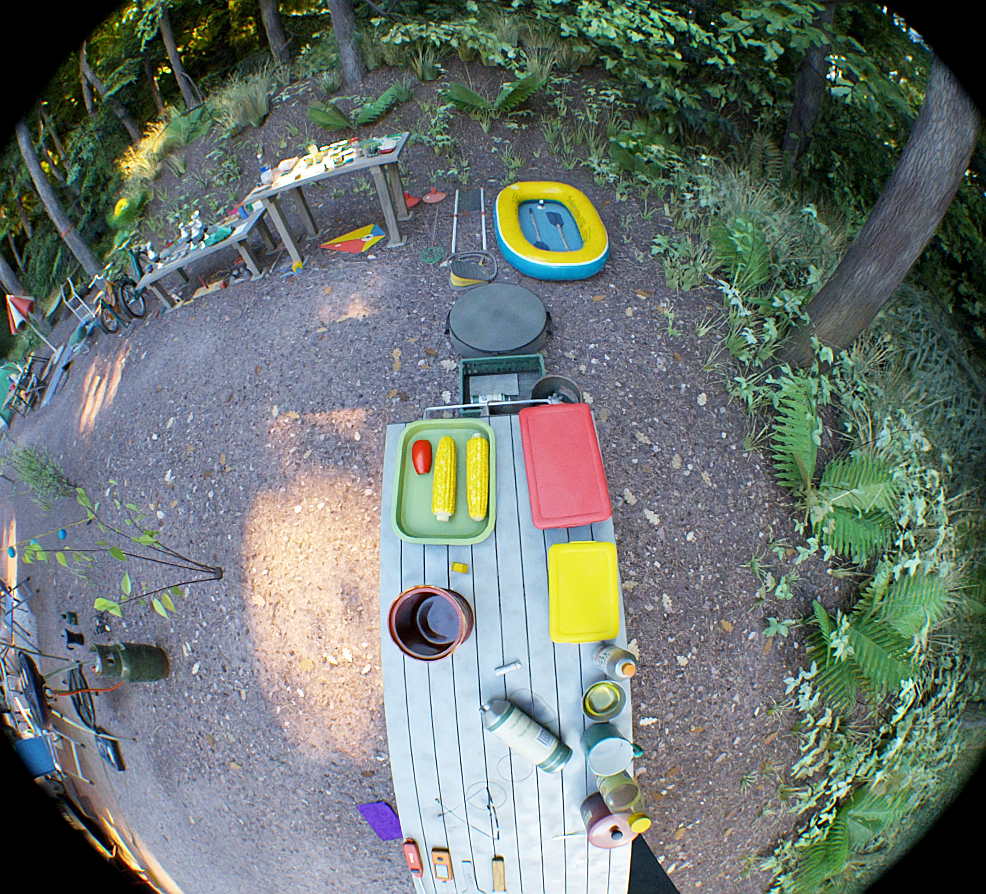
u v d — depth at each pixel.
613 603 0.571
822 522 1.285
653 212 2.404
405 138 1.869
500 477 0.744
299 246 2.512
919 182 0.422
